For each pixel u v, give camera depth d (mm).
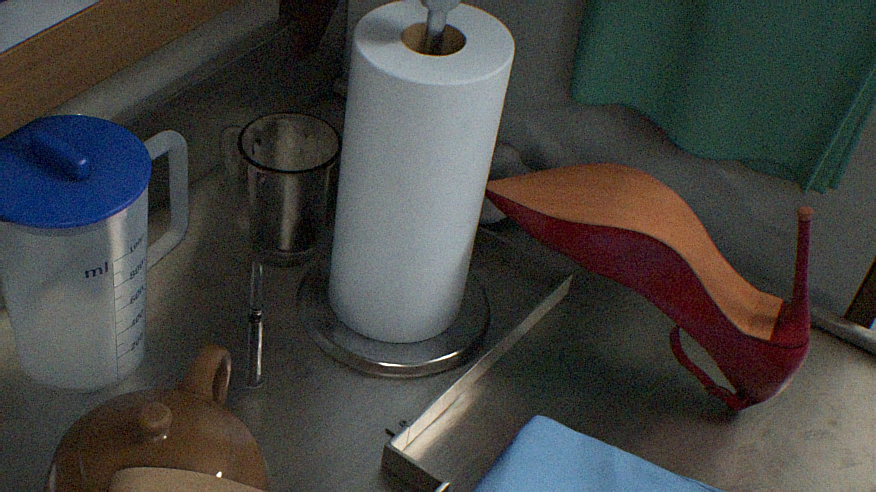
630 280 782
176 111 953
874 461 803
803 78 761
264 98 1038
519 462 777
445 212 781
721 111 787
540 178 810
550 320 901
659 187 779
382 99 731
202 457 652
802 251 733
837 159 801
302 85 1074
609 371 863
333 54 1087
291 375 865
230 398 850
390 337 865
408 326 855
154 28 706
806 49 745
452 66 719
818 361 868
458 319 885
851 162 842
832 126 756
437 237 796
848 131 785
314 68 1075
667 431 823
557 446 792
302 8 1008
